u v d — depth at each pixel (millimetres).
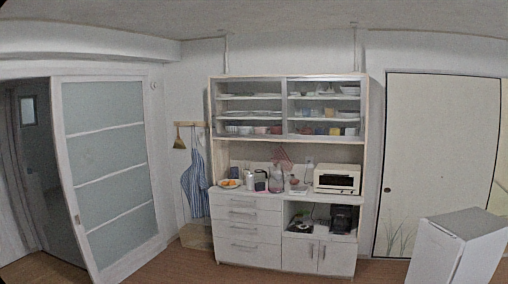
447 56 2265
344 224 2416
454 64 2261
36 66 1661
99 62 2219
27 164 4354
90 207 2168
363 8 1759
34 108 4498
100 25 1908
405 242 2707
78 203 2054
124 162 2545
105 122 2315
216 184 2736
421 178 2559
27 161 4355
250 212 2560
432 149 2484
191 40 2868
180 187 3255
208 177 3128
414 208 2625
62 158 1908
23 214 2630
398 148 2570
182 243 3144
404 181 2608
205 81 2924
